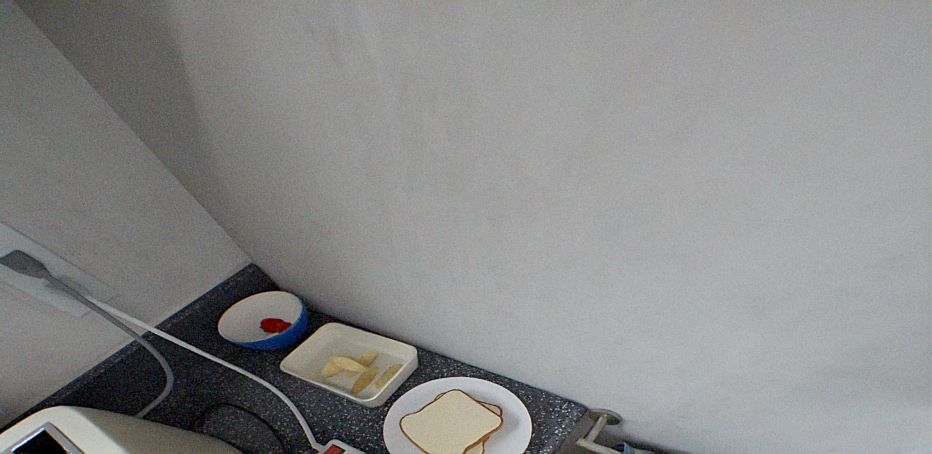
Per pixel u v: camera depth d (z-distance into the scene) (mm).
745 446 324
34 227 322
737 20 105
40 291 348
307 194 292
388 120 193
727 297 192
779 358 213
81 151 317
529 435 372
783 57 108
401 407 422
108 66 264
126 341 439
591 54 128
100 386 435
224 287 484
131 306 422
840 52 102
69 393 413
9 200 302
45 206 320
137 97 282
